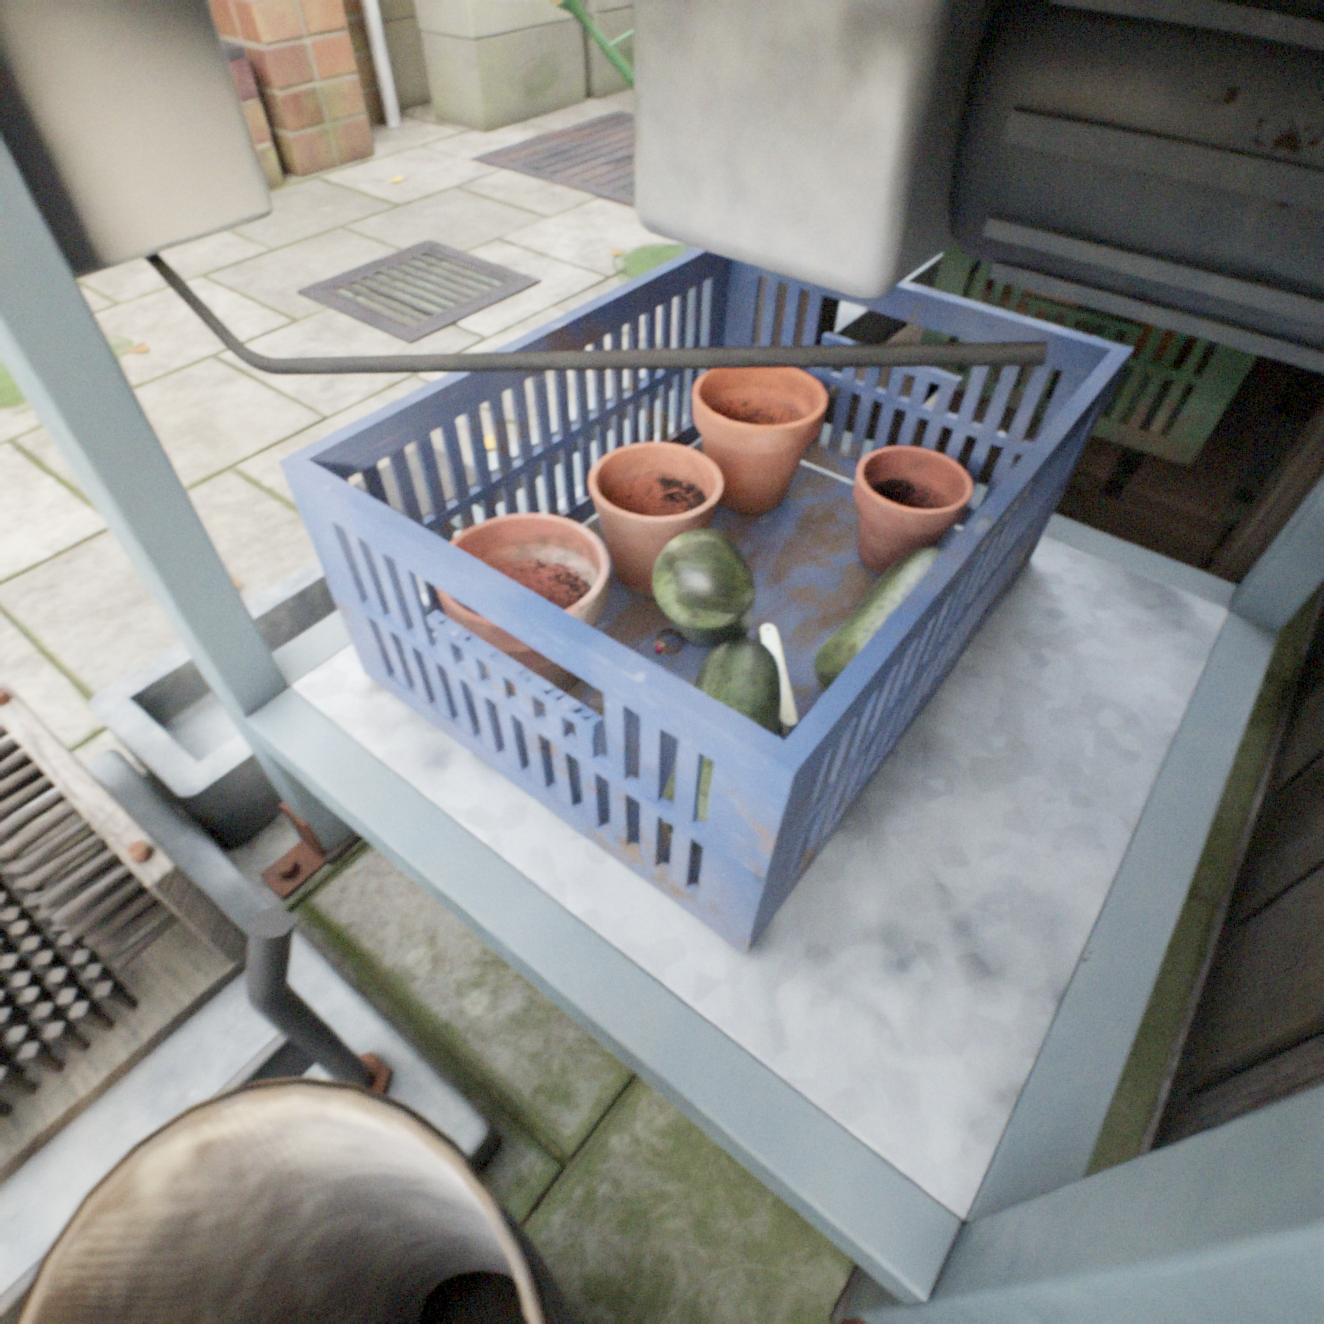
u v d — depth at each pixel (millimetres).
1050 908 416
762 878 332
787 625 548
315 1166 244
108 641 808
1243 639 549
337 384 1153
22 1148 450
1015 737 491
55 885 452
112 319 1291
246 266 1437
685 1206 488
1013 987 388
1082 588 583
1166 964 590
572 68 2102
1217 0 210
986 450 571
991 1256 271
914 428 597
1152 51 224
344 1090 201
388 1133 216
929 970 394
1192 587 585
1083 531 628
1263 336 267
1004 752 484
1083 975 392
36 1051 453
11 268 302
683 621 418
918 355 281
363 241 1516
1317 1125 146
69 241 341
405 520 362
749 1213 485
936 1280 312
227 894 571
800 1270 466
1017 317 505
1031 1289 228
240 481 996
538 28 1966
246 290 1368
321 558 437
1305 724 674
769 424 638
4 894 517
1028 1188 332
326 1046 411
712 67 274
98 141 332
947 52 237
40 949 497
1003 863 434
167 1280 215
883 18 234
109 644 805
